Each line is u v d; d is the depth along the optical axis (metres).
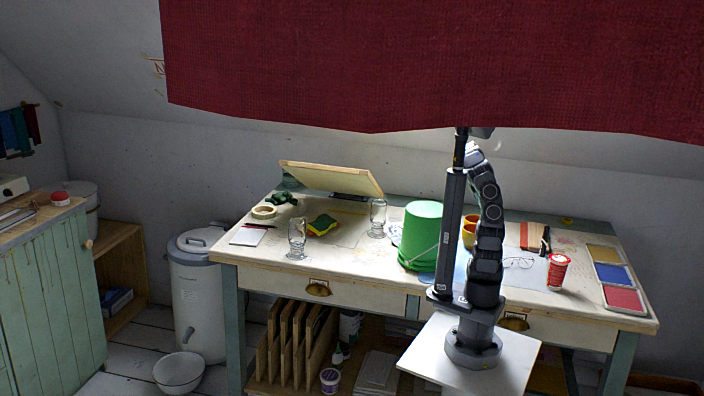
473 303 1.469
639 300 1.724
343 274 1.823
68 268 2.217
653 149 2.081
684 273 2.341
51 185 2.667
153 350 2.744
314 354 2.187
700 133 0.162
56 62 2.441
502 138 2.226
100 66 2.394
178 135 2.709
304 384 2.235
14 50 2.429
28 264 2.007
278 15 0.184
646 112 0.169
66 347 2.267
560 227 2.243
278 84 0.192
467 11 0.170
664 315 2.431
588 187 2.308
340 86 0.181
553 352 2.479
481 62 0.176
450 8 0.169
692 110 0.162
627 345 1.697
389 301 1.855
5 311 1.932
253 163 2.663
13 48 2.416
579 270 1.900
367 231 2.120
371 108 0.177
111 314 2.867
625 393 2.305
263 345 2.227
